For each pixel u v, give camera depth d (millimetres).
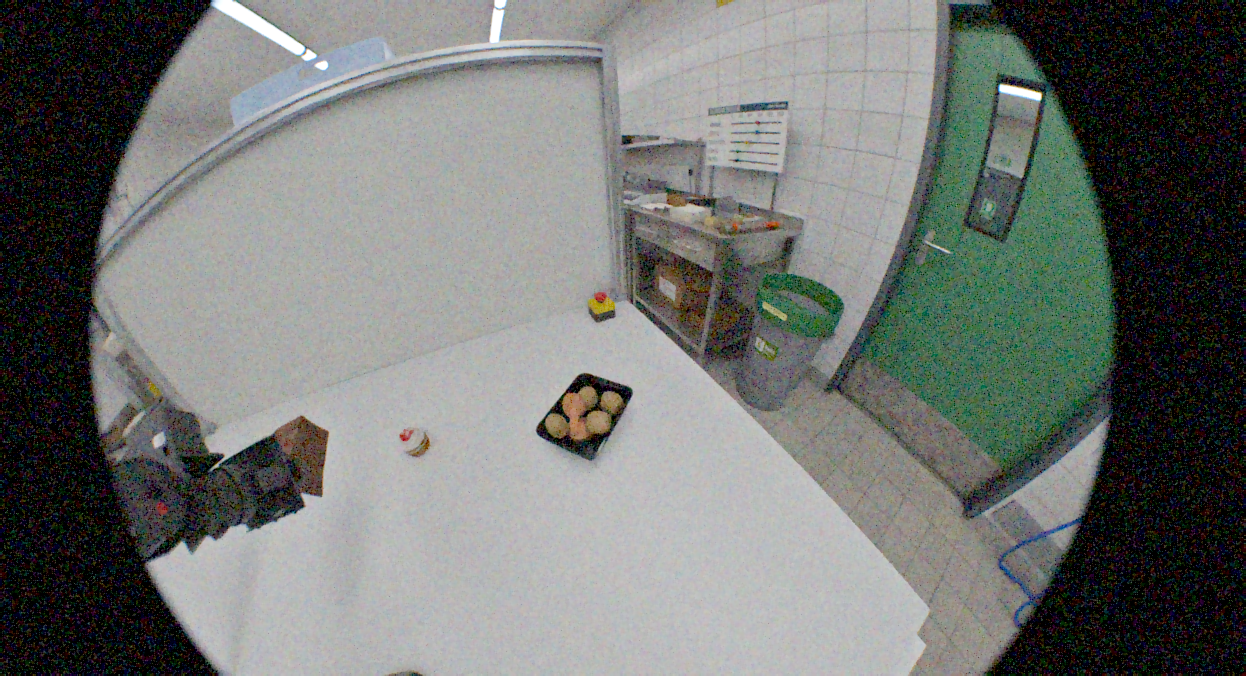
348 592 223
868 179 810
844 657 133
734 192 1615
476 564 305
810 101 875
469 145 515
